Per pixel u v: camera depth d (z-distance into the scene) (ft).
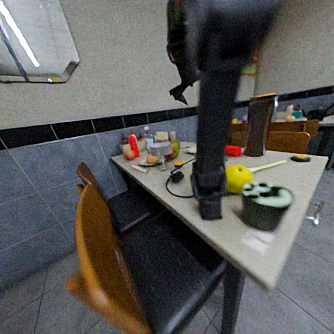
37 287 2.905
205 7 0.396
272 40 6.465
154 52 3.670
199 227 1.002
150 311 1.256
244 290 2.355
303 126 3.536
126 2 3.000
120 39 3.109
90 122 3.145
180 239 1.910
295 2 5.531
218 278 1.452
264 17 0.418
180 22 0.863
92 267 0.643
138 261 1.707
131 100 3.621
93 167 3.441
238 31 0.435
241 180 1.153
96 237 1.081
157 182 1.804
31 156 2.673
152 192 1.619
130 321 0.623
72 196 3.314
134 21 3.190
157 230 2.124
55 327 2.262
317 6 5.152
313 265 2.551
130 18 3.124
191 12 0.455
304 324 1.910
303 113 4.347
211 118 0.640
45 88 2.567
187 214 1.148
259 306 2.143
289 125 3.801
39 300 2.669
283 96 6.845
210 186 0.980
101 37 2.887
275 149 2.841
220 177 0.925
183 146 3.593
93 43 2.831
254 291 2.323
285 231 0.870
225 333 1.663
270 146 2.906
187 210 1.196
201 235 0.999
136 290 1.477
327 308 2.019
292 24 5.798
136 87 3.614
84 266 0.650
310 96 6.102
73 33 2.609
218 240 0.880
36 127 2.610
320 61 5.551
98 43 2.882
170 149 2.007
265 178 1.505
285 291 2.265
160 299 1.316
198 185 0.955
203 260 1.599
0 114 2.314
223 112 0.628
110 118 3.391
